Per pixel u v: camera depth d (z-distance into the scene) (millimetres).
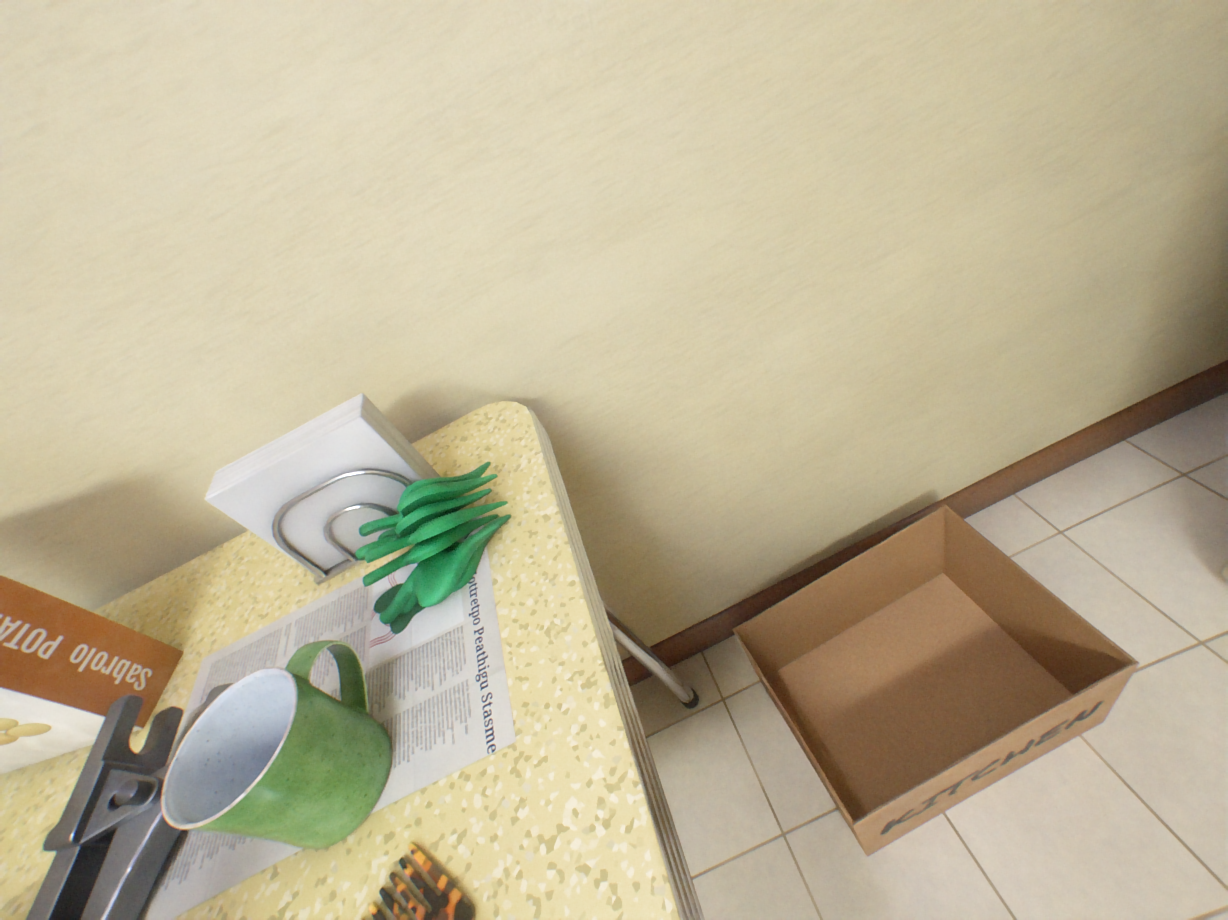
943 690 930
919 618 1017
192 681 509
